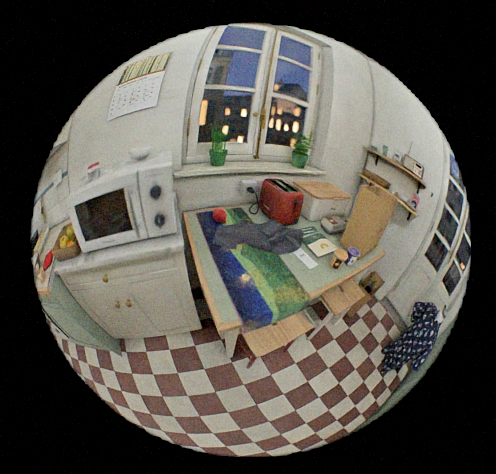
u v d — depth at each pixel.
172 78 0.438
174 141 0.716
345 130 1.046
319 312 1.369
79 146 0.364
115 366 0.626
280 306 0.568
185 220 0.910
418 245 0.972
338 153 1.180
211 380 0.828
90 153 0.462
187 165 0.925
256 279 0.656
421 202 0.864
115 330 0.736
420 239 0.942
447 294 0.531
